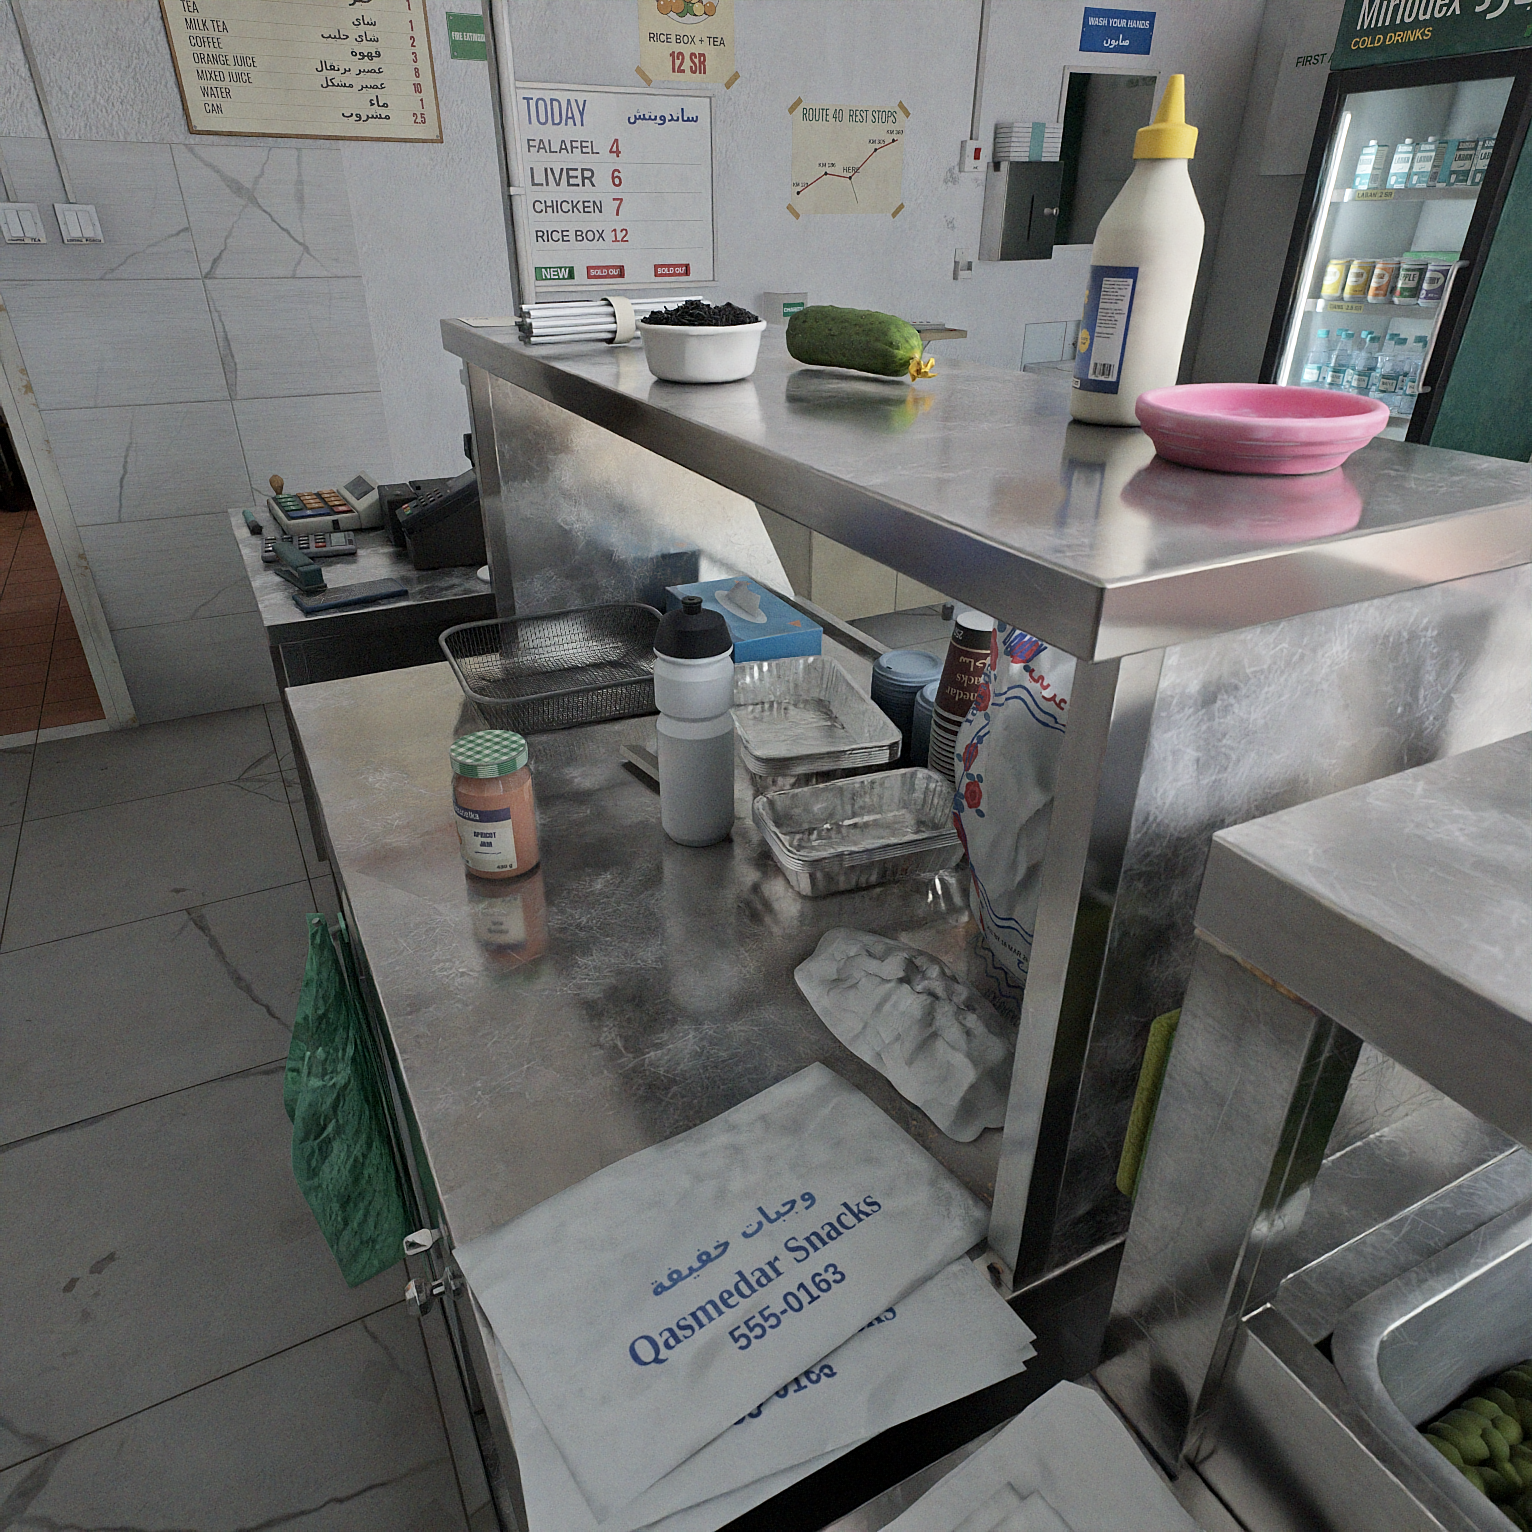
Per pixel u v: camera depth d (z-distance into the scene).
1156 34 3.788
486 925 0.928
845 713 1.227
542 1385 0.562
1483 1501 0.420
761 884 0.983
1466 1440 0.518
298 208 2.852
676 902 0.958
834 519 0.568
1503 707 0.589
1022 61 3.602
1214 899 0.422
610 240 3.226
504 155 2.097
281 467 3.090
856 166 3.488
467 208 3.030
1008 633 0.804
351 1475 1.335
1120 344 0.650
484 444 1.338
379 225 2.950
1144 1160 0.520
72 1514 1.303
